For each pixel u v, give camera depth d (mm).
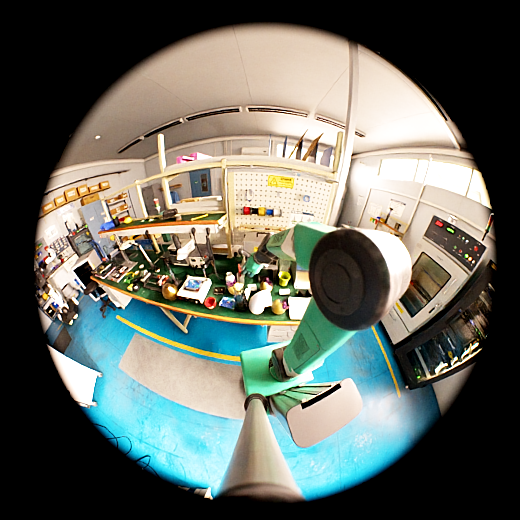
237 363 1003
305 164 708
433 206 714
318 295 124
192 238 1108
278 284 922
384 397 532
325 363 1007
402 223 1354
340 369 928
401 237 1406
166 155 2532
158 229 753
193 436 356
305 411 135
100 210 1311
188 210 930
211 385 782
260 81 617
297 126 1791
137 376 582
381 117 616
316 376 904
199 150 2639
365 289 68
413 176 941
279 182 764
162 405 482
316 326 143
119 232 733
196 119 1346
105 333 721
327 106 909
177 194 3359
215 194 3582
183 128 1547
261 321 667
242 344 1177
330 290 103
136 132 914
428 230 630
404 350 732
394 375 681
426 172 652
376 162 1699
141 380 572
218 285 862
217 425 495
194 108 989
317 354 143
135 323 1042
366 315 67
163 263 1001
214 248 1174
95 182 1011
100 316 845
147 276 753
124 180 1967
